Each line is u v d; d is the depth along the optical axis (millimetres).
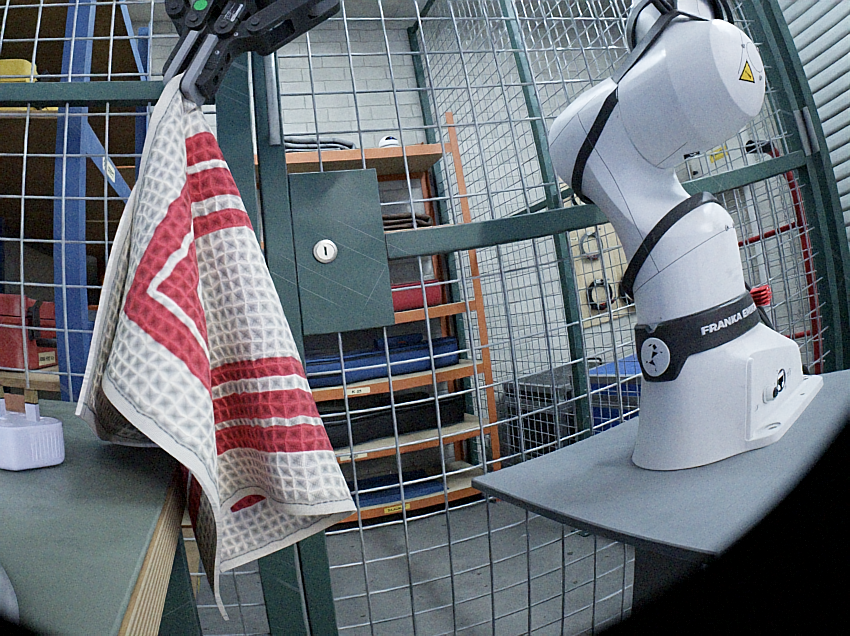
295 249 591
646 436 355
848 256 664
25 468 188
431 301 2194
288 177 627
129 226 278
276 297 286
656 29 473
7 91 619
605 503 295
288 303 562
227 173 316
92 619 71
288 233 597
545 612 807
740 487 220
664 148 437
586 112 513
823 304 637
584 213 653
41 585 83
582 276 2704
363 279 585
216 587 171
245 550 239
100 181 1012
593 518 275
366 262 594
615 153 473
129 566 105
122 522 142
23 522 125
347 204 621
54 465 206
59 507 148
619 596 759
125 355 210
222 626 936
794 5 2079
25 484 168
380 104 3017
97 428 226
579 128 515
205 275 294
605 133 483
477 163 2943
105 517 145
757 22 886
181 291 232
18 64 799
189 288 236
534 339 2535
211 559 177
